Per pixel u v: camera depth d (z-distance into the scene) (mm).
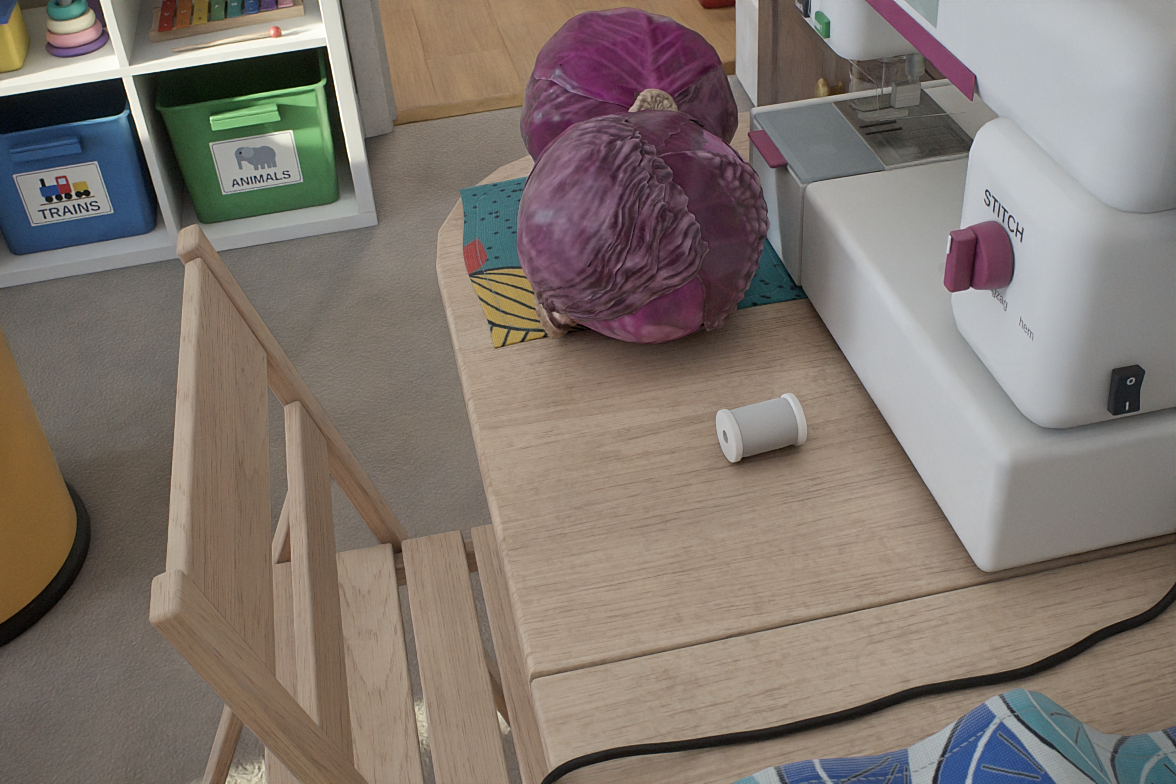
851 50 799
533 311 883
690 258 747
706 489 734
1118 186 534
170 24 2262
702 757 592
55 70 2203
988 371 660
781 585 673
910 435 717
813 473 738
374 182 2600
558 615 666
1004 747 518
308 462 995
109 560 1795
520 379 826
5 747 1550
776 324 855
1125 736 563
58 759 1532
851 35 791
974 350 658
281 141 2373
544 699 625
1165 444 625
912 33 688
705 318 793
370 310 2241
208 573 721
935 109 891
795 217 852
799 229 850
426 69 3014
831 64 1624
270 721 722
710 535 705
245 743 1535
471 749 970
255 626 755
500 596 1091
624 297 764
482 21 3218
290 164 2406
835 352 826
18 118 2537
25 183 2317
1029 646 630
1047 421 606
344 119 2326
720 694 620
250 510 828
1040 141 580
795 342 838
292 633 1072
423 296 2264
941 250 751
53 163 2306
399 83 2963
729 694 620
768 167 891
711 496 729
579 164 750
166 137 2461
